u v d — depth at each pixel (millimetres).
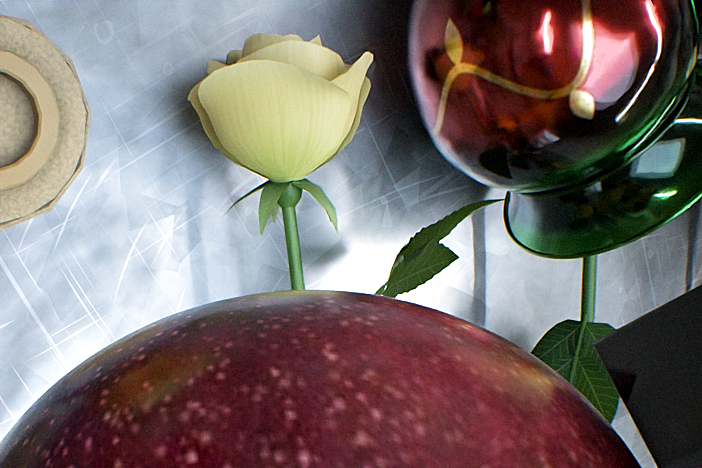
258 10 302
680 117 278
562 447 52
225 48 300
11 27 188
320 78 245
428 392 51
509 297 387
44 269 290
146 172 298
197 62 297
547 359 365
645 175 284
